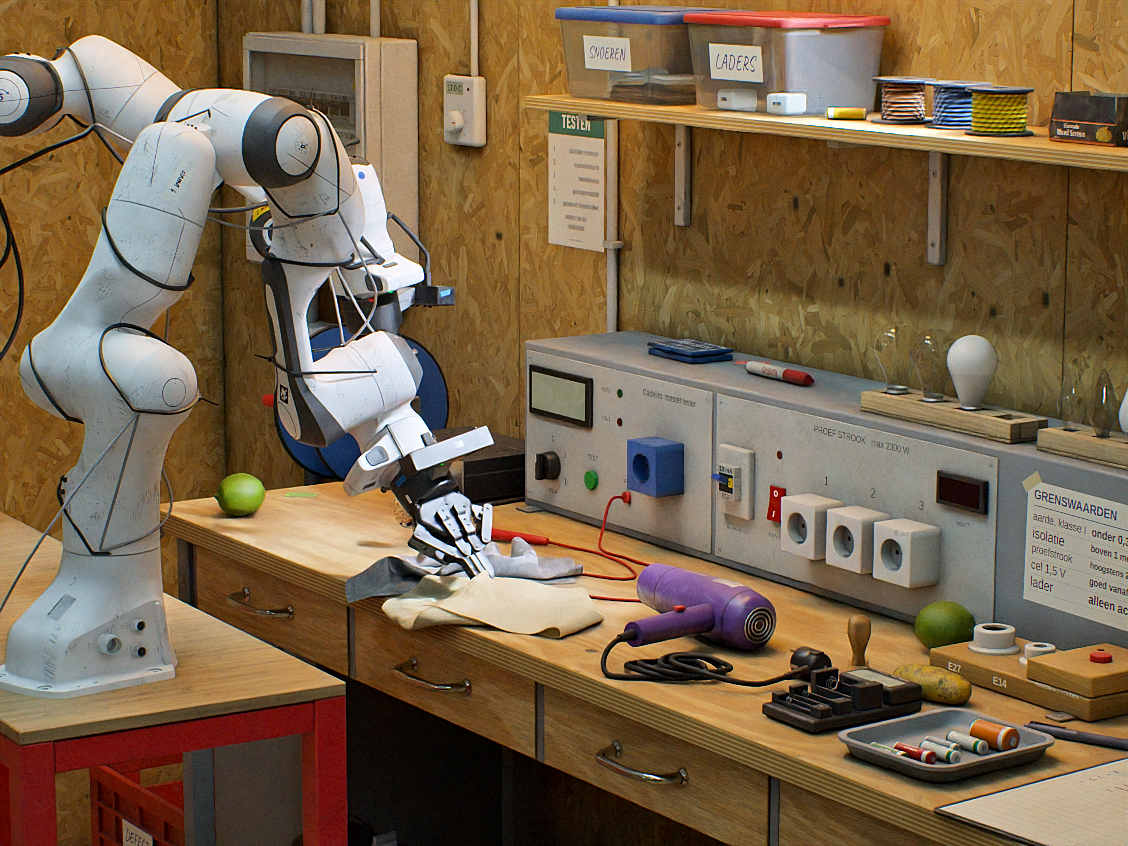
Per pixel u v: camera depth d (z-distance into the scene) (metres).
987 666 3.186
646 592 3.473
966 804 2.765
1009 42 3.529
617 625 3.476
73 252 5.192
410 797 4.543
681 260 4.146
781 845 3.033
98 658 3.221
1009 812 2.740
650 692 3.178
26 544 3.946
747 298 4.024
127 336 3.208
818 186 3.868
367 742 4.483
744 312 4.033
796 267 3.925
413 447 3.607
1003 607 3.333
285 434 4.556
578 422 4.024
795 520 3.588
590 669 3.275
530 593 3.621
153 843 5.013
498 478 4.201
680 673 3.211
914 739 2.984
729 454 3.729
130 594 3.247
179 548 4.172
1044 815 2.730
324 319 5.052
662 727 3.133
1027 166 3.525
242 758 4.657
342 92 4.777
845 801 2.876
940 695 3.119
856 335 3.832
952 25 3.613
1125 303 3.407
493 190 4.549
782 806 3.025
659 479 3.815
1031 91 3.338
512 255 4.521
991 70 3.562
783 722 3.061
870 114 3.703
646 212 4.207
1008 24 3.528
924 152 3.682
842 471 3.554
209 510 4.139
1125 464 3.179
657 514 3.896
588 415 4.002
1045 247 3.512
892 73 3.718
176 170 3.231
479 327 4.625
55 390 3.239
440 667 3.592
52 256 5.171
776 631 3.447
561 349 4.059
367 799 4.499
